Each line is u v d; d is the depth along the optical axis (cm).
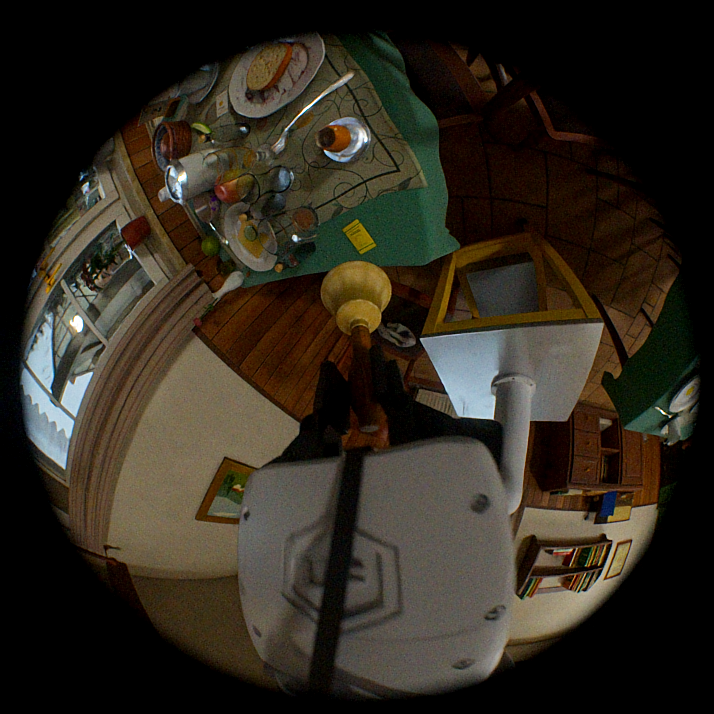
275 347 98.7
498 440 6.0
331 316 134.4
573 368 24.6
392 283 73.5
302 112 9.7
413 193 19.5
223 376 75.1
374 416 11.5
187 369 59.1
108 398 24.8
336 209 26.1
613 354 52.8
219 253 47.7
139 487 33.7
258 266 44.2
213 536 64.2
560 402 33.0
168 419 52.0
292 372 112.9
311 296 113.4
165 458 49.0
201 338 62.2
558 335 22.8
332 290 19.0
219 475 72.5
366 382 12.3
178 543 41.9
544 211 38.9
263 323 88.8
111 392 26.0
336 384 11.9
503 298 61.2
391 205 22.5
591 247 32.4
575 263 44.9
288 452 9.2
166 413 51.2
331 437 10.1
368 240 29.2
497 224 58.7
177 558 36.5
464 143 34.0
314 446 8.4
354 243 30.9
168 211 31.4
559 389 30.6
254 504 5.6
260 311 85.6
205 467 67.5
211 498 66.6
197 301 51.6
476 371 42.4
